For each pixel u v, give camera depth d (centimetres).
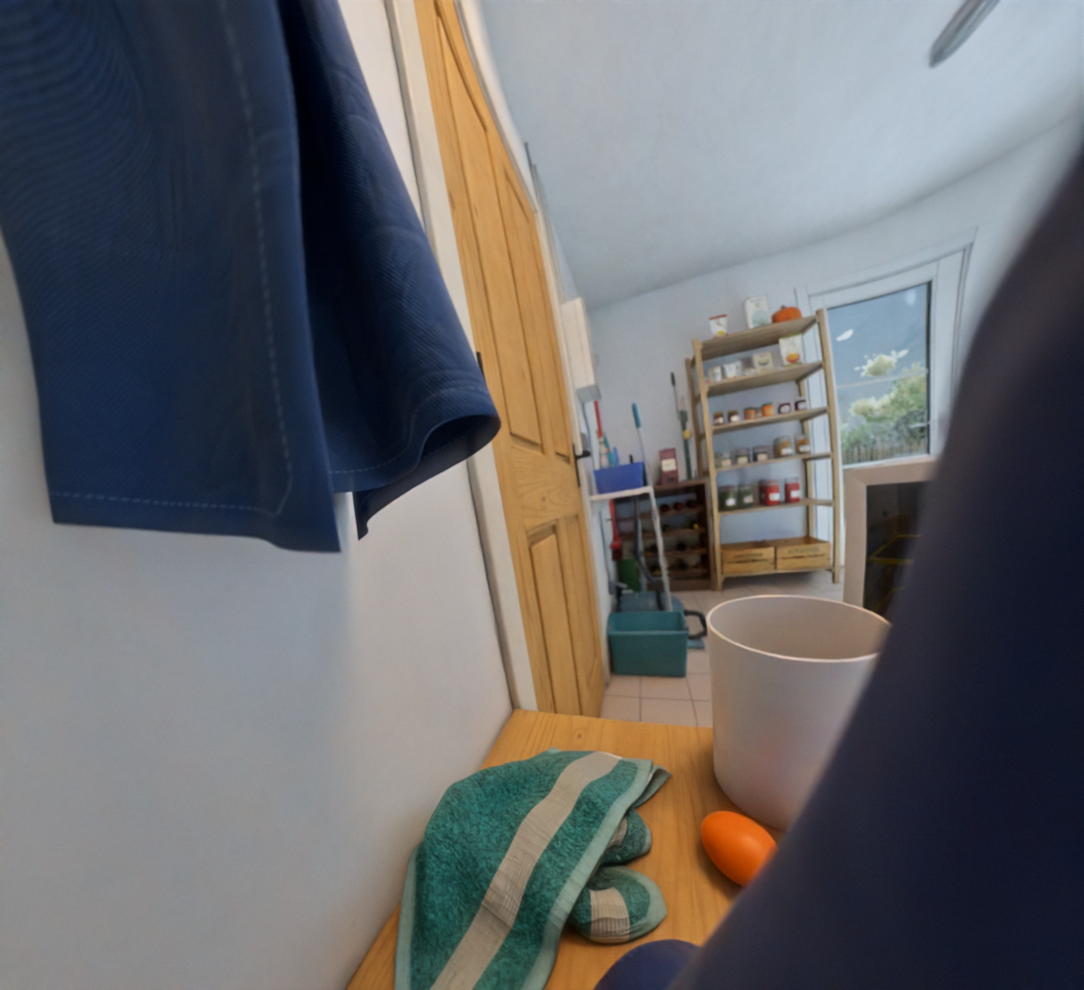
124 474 9.3
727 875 17.4
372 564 24.1
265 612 16.5
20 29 7.7
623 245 173.5
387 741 23.4
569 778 24.5
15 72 7.6
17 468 8.5
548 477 76.5
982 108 119.2
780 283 188.4
